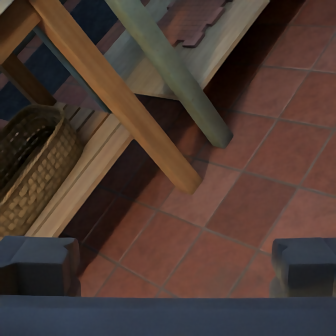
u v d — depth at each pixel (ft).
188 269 5.027
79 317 0.190
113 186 6.390
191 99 5.335
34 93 6.263
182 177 5.453
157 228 5.572
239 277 4.677
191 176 5.528
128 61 6.480
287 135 5.417
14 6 4.054
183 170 5.443
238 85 6.317
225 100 6.272
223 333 0.180
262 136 5.592
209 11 6.133
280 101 5.774
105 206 6.234
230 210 5.201
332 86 5.497
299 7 6.643
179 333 0.180
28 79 6.180
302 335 0.178
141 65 6.258
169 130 6.482
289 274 0.321
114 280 5.432
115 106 4.823
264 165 5.332
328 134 5.138
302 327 0.183
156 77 5.926
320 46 5.980
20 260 0.322
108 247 5.781
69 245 0.353
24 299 0.207
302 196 4.847
